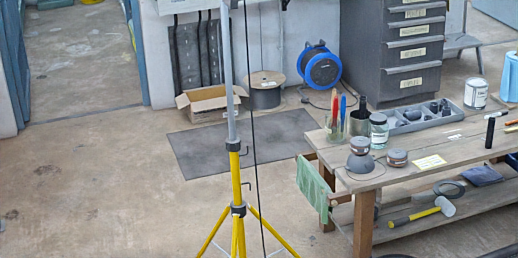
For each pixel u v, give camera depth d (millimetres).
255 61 4244
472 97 2935
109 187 3307
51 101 4228
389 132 2739
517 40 5218
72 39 5300
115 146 3691
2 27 3557
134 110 4105
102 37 5324
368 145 2473
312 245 2900
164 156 3595
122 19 5734
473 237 2933
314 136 2757
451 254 2827
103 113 4068
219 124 3927
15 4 4187
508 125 2833
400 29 3849
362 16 4008
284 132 3837
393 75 3975
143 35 3879
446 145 2682
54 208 3124
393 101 4124
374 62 3971
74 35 5387
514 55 2942
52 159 3551
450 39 4562
